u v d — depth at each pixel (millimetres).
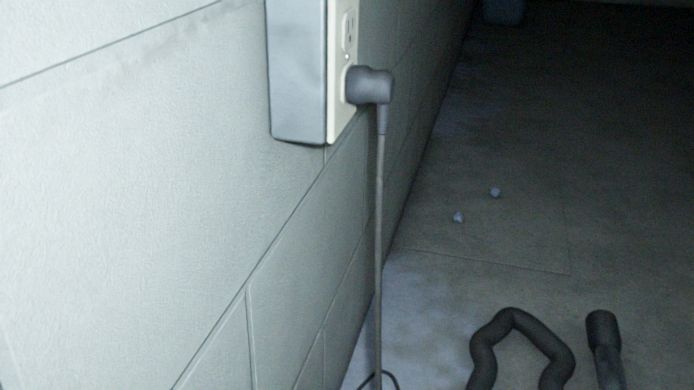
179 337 343
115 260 270
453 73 2312
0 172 198
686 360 943
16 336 216
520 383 893
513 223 1305
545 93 2122
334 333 781
